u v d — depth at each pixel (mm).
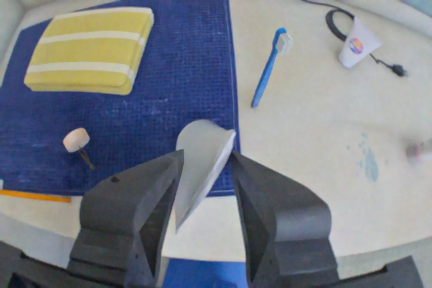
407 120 375
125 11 379
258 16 429
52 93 393
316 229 70
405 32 434
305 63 402
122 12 377
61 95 391
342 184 349
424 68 408
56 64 353
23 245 529
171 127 372
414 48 422
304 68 400
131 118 377
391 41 423
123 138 369
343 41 415
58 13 453
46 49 365
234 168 134
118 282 57
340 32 415
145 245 99
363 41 330
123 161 360
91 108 383
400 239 319
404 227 324
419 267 949
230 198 349
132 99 385
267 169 110
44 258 626
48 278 53
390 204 337
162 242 107
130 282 62
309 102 384
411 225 324
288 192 84
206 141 134
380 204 338
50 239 683
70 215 342
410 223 325
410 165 353
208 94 385
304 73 397
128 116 378
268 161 361
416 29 432
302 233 70
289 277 60
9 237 471
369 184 348
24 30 445
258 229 107
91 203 71
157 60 403
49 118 380
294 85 391
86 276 56
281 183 93
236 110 378
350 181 350
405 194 340
